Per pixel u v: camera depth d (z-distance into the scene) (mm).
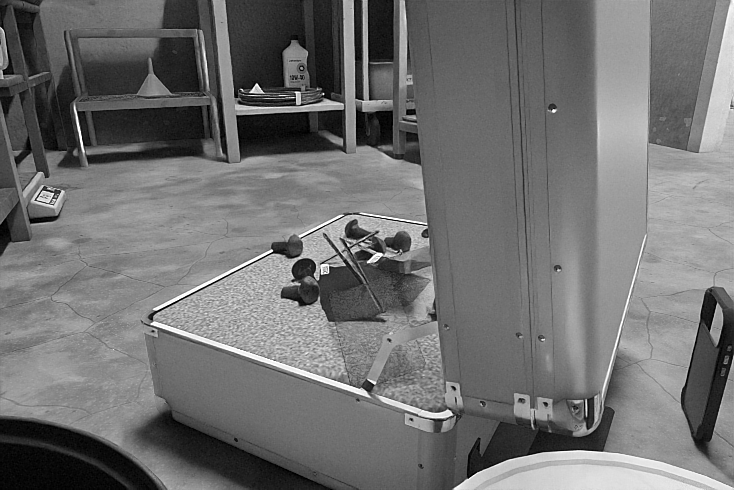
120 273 1025
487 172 346
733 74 1960
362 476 492
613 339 439
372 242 760
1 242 1187
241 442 564
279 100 1931
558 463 302
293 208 1406
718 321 836
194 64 2292
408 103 2151
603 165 354
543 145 323
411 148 2146
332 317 587
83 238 1207
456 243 372
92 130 2169
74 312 880
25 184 1355
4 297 934
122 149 2174
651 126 2190
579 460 303
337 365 502
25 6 1766
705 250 1111
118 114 2254
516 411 390
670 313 861
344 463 498
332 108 1989
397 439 457
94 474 203
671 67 2071
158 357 590
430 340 541
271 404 522
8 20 1567
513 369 380
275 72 2419
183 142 2309
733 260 1060
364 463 485
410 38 341
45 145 2198
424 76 345
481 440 541
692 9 1960
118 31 1922
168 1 2183
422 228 857
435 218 373
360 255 735
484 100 332
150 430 614
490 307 375
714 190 1535
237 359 524
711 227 1242
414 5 333
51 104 2084
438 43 335
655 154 2001
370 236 735
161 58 2241
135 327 833
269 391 518
